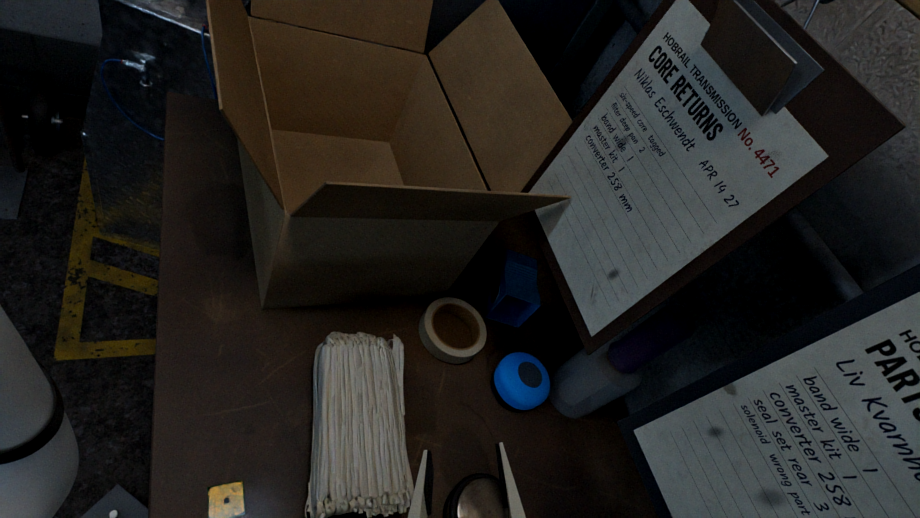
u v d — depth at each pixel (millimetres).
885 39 535
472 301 823
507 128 688
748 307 664
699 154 409
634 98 469
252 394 591
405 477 562
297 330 662
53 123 1575
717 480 392
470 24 781
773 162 357
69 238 1495
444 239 655
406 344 721
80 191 1595
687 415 416
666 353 773
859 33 558
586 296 522
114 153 1285
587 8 933
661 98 442
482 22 767
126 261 1528
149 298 1493
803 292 603
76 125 1727
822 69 330
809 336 336
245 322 639
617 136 487
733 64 378
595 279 511
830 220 578
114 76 1112
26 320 1324
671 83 433
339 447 541
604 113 502
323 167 851
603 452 758
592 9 850
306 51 750
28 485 230
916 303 287
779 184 354
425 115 829
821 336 330
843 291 505
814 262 529
